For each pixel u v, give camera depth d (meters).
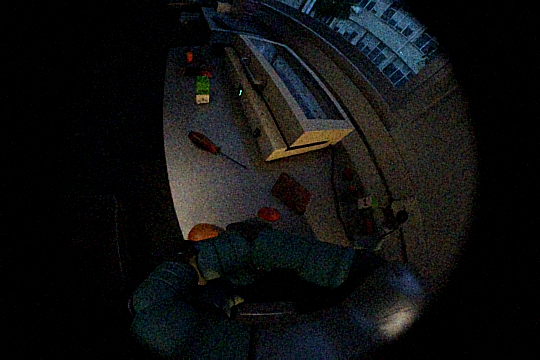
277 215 0.256
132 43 1.141
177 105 0.287
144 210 0.726
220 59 0.422
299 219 0.301
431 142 0.220
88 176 0.560
